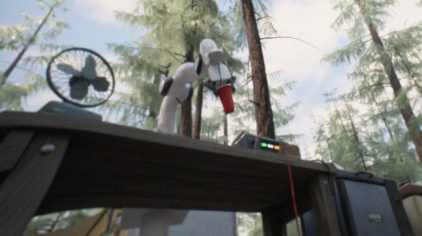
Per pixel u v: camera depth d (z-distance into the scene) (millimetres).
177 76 1788
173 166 1088
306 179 1448
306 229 1637
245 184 1341
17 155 745
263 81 6874
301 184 1484
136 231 1958
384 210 1665
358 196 1579
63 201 1095
